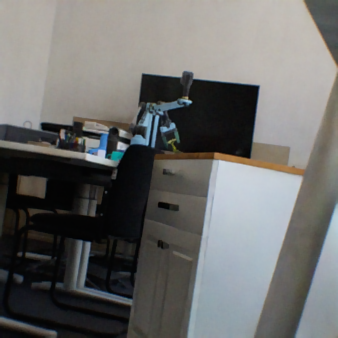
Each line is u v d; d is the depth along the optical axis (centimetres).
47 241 726.1
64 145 436.7
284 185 254.9
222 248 248.7
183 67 745.2
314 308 258.5
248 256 251.4
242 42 725.7
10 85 737.9
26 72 762.6
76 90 785.5
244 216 250.8
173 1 754.9
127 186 326.1
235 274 250.1
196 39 742.8
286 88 706.7
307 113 697.7
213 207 247.6
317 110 694.7
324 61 696.4
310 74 699.9
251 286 251.7
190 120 693.7
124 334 334.8
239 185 250.2
